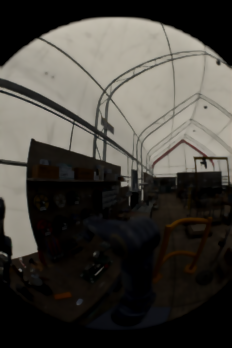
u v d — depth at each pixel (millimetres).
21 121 679
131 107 3368
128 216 1344
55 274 357
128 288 137
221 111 3053
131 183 4397
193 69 1712
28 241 680
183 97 3808
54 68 781
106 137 1893
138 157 5973
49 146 802
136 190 3212
